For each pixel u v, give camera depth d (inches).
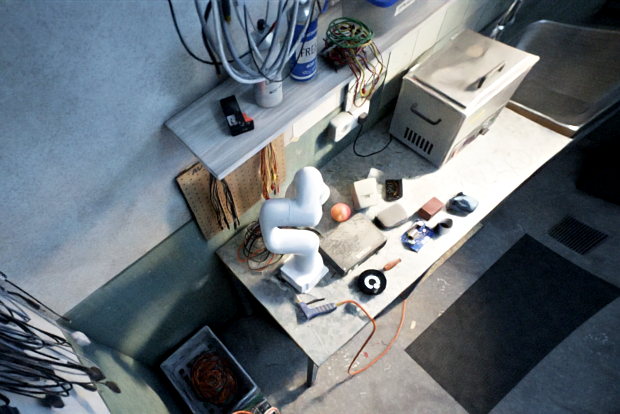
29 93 28.61
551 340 81.89
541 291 86.16
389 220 60.49
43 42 26.99
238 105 36.83
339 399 82.33
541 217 93.43
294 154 58.91
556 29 73.12
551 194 95.58
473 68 55.86
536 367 80.25
